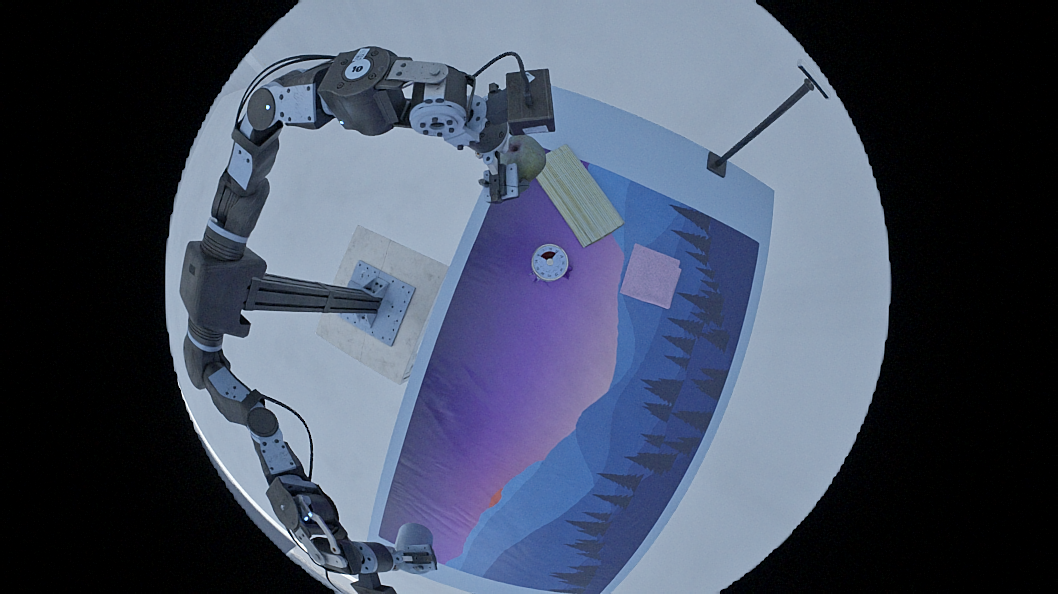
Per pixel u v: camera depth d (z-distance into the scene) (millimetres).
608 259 714
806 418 556
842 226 590
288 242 1532
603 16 798
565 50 1044
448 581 627
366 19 1004
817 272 700
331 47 1245
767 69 649
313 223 1541
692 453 669
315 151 1585
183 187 1618
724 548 550
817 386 563
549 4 814
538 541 647
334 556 195
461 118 268
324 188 1560
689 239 719
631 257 712
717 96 934
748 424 804
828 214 671
